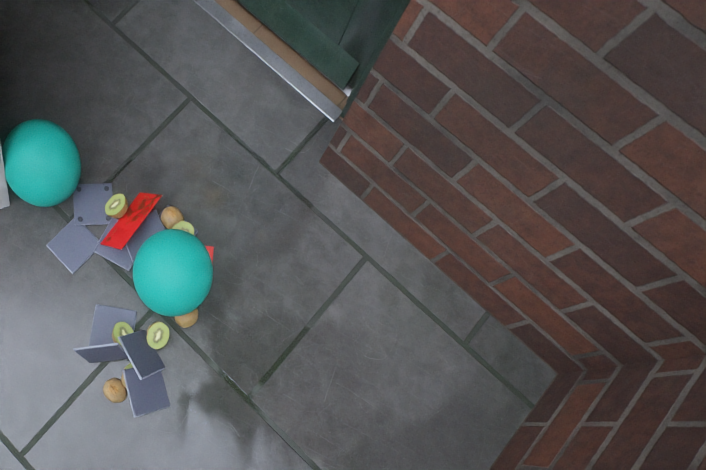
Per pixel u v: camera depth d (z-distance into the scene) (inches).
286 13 44.48
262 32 47.17
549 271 33.75
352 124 37.84
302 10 43.31
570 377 38.85
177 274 35.08
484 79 27.57
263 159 44.50
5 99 45.59
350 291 42.07
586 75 23.67
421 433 39.72
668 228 25.87
